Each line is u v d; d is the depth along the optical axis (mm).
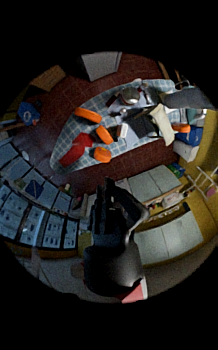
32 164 1078
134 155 1312
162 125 141
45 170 1328
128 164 1480
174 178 1011
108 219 68
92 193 2281
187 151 705
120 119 240
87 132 276
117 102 177
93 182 1847
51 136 794
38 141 753
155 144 1110
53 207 1412
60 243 1020
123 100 156
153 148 1182
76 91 366
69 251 1034
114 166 1497
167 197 987
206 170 459
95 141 318
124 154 1288
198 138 389
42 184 1366
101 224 65
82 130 264
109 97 158
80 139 278
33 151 851
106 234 60
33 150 835
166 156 1321
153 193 1115
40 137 717
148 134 293
